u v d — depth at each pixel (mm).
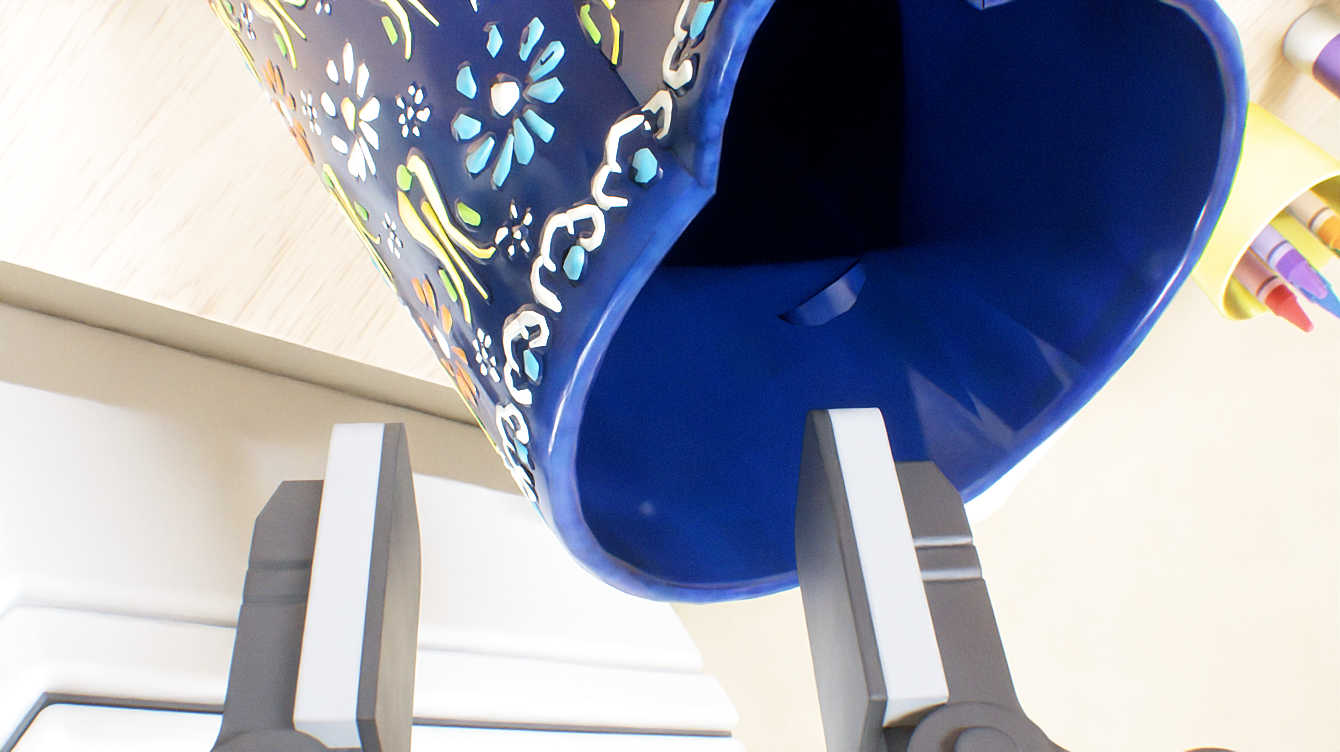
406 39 180
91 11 312
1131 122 215
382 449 143
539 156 162
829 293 252
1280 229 572
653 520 215
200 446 523
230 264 383
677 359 250
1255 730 602
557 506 176
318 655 124
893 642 126
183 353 562
